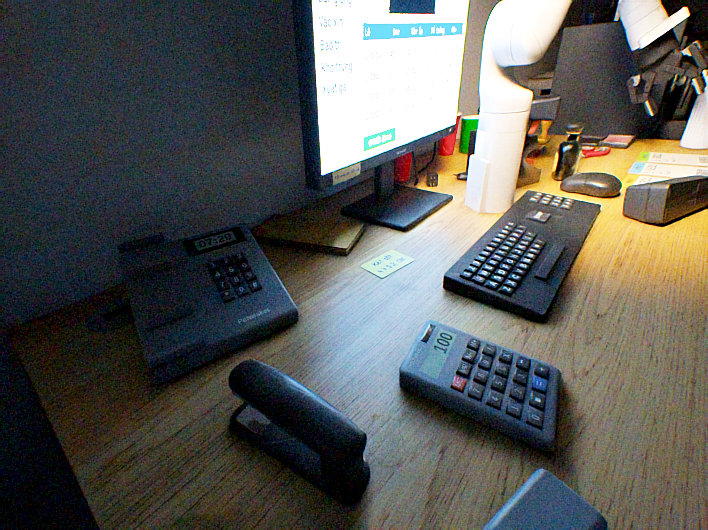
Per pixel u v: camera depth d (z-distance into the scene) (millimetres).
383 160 757
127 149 581
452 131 962
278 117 779
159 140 612
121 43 546
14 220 504
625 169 973
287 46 757
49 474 614
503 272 540
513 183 768
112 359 457
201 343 428
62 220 542
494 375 376
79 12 506
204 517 294
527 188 905
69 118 521
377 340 457
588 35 1326
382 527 280
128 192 595
